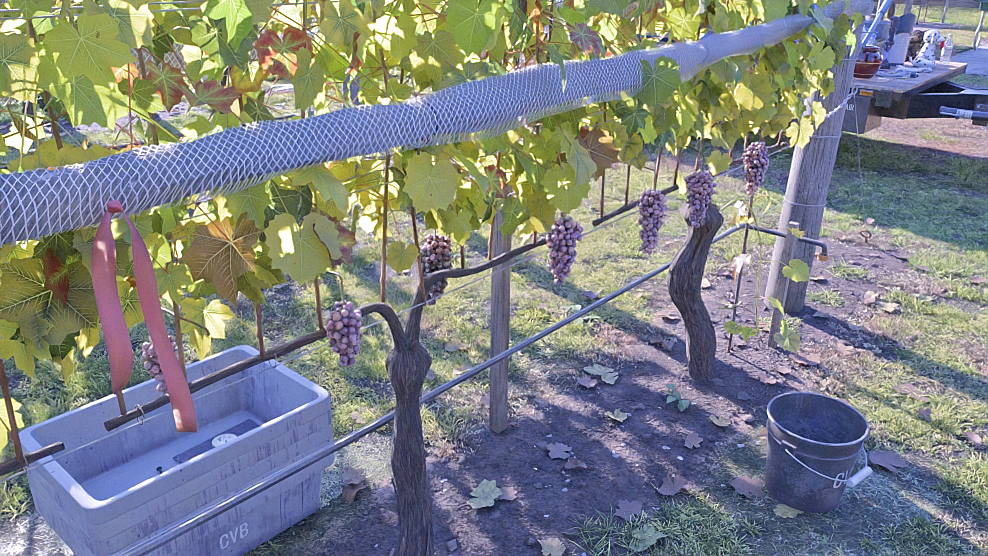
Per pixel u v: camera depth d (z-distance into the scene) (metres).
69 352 0.996
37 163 0.929
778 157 5.472
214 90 0.982
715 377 2.672
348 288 3.341
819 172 2.953
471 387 2.635
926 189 4.808
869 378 2.706
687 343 2.644
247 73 1.092
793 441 2.008
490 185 1.402
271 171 0.889
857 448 1.999
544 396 2.581
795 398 2.186
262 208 0.936
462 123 1.105
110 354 0.783
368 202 1.504
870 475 2.227
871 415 2.494
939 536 1.996
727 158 2.291
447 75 1.275
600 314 3.125
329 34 1.084
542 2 1.476
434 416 2.449
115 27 0.733
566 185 1.483
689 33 1.794
